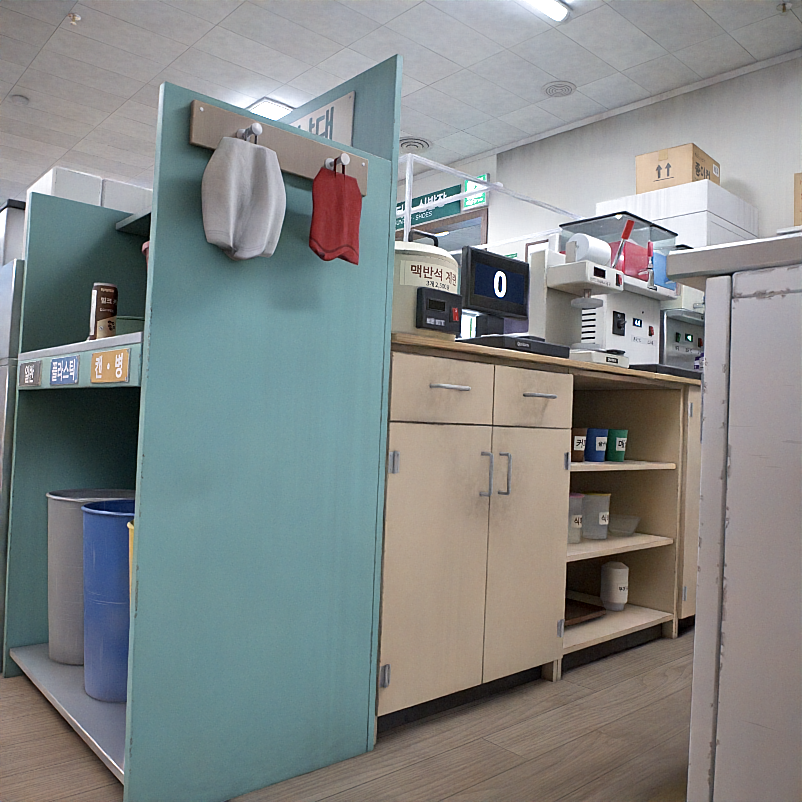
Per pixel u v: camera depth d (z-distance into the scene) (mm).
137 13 3465
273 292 1372
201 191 1237
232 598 1315
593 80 3971
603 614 2372
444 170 3047
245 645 1333
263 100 4366
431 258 1748
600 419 2741
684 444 2504
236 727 1320
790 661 426
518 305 2146
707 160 3538
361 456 1517
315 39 3665
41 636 1896
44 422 1903
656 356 2798
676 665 2188
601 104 4264
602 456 2381
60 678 1655
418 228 5574
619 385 2457
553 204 4620
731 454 461
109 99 4458
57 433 1925
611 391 2712
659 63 3743
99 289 1507
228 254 1284
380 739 1598
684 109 3964
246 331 1333
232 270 1313
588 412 2784
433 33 3563
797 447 430
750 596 446
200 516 1272
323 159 1434
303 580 1420
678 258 494
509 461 1792
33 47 3819
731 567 456
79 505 1740
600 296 2572
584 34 3503
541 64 3823
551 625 1969
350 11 3395
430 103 4363
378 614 1550
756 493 447
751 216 3547
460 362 1721
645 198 3455
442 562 1682
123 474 2047
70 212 1944
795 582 427
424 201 5546
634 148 4193
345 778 1412
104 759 1298
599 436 2369
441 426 1678
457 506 1716
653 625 2384
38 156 5516
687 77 3875
